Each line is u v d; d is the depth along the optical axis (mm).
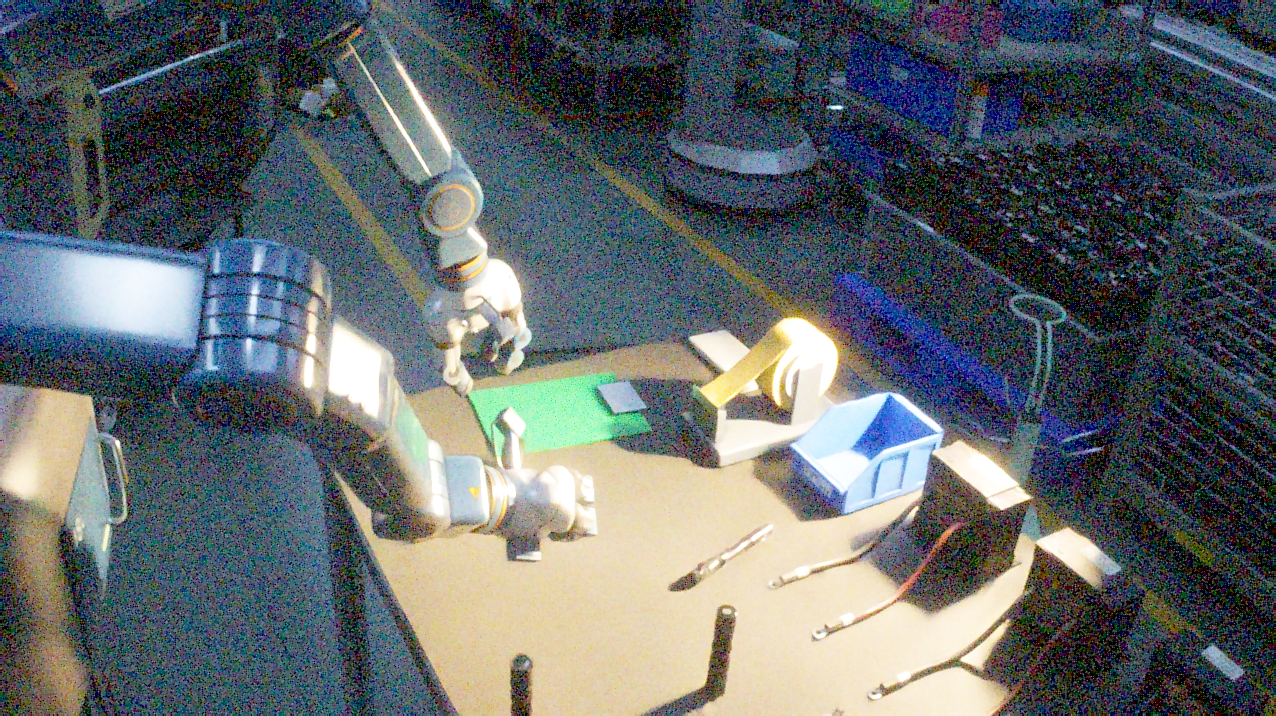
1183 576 2592
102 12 832
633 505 1334
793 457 1410
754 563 1259
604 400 1515
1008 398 2715
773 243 4102
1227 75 4276
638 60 5053
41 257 608
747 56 5336
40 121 2617
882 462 1335
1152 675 1038
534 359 2492
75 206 2530
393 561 1211
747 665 1120
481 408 1481
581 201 4299
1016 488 1243
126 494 993
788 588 1226
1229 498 2504
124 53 864
